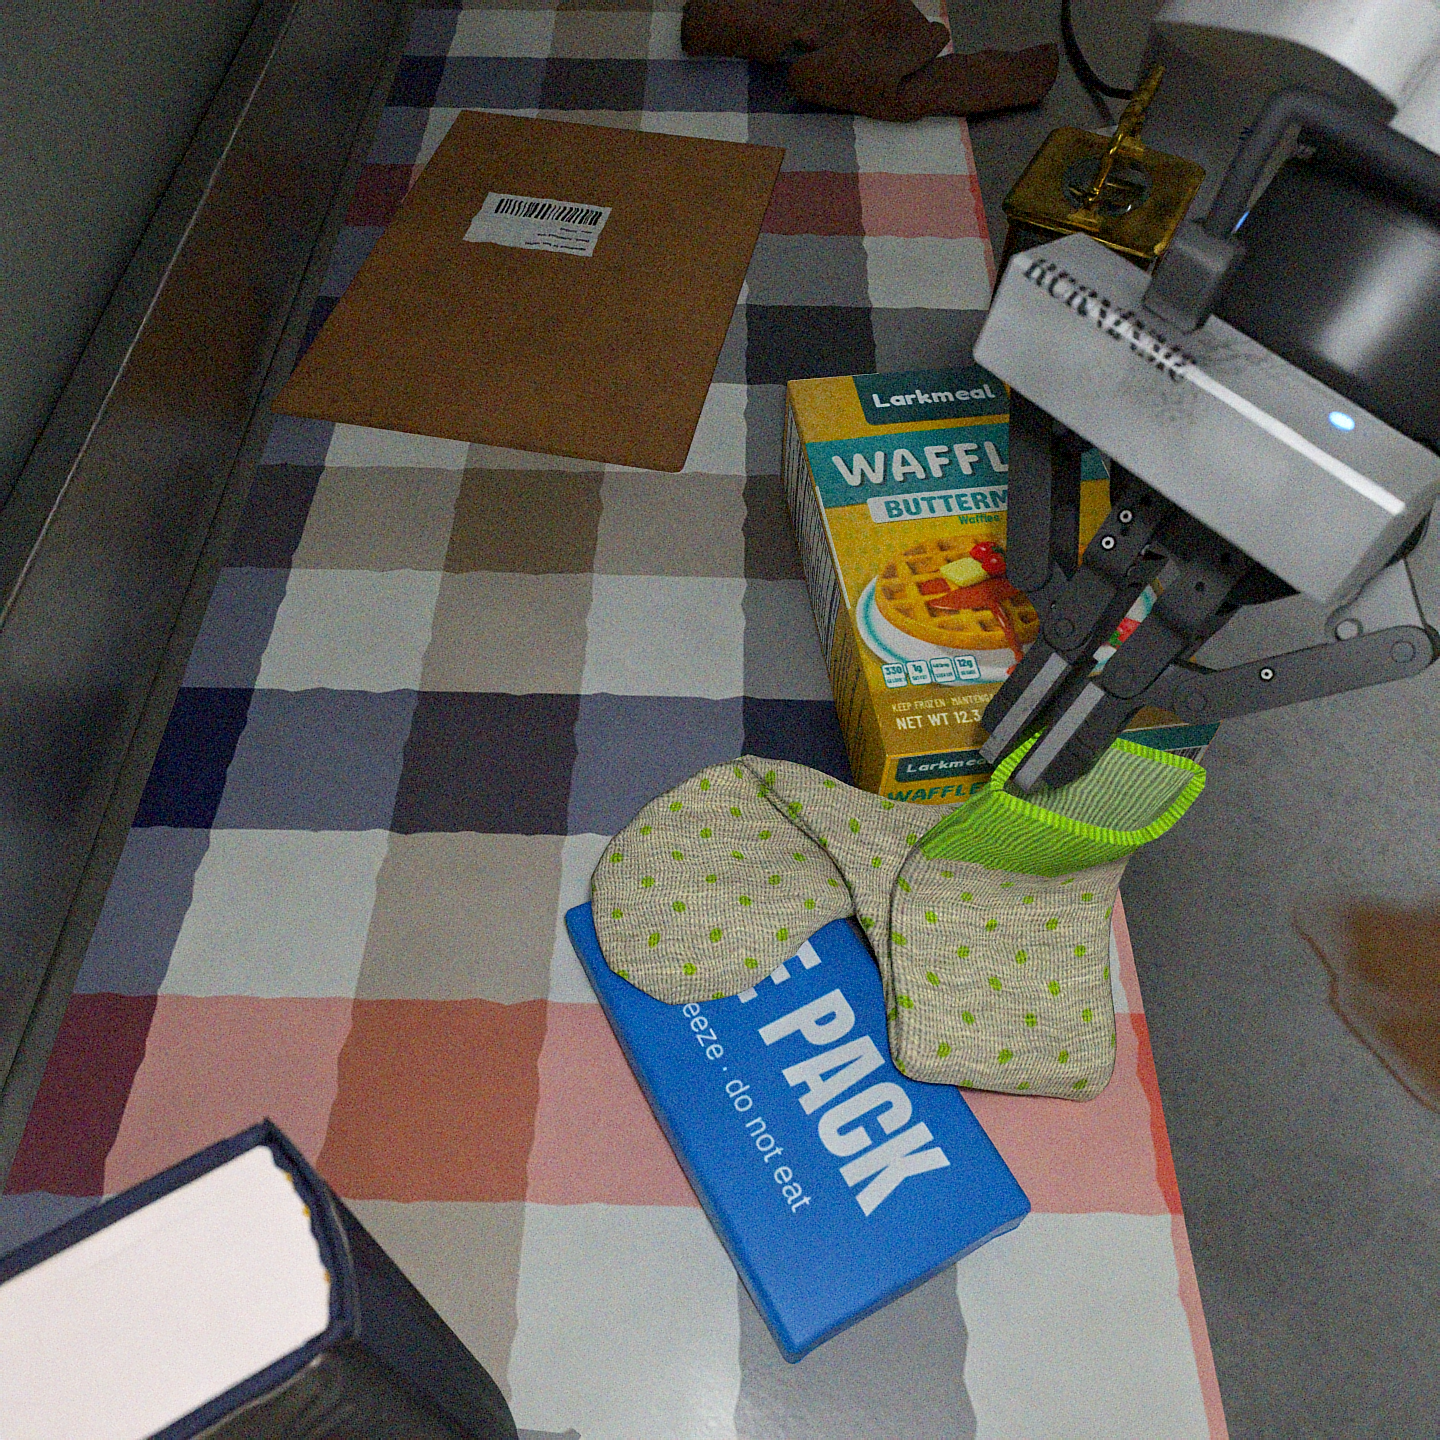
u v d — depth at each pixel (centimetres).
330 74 72.6
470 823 47.8
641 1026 40.6
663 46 85.0
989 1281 38.2
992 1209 37.3
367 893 45.9
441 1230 38.9
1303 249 26.7
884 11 83.0
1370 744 50.7
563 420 61.3
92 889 46.0
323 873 46.4
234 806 48.1
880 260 70.3
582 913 43.1
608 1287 38.0
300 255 68.2
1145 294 23.9
